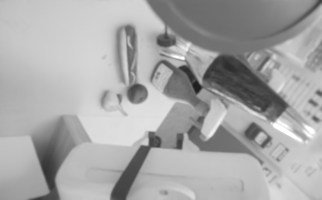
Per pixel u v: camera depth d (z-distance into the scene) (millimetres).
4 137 326
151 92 561
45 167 420
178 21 53
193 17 54
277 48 3034
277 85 410
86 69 366
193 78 528
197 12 53
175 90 455
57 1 258
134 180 144
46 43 285
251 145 3356
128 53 375
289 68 3188
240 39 61
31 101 327
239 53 63
